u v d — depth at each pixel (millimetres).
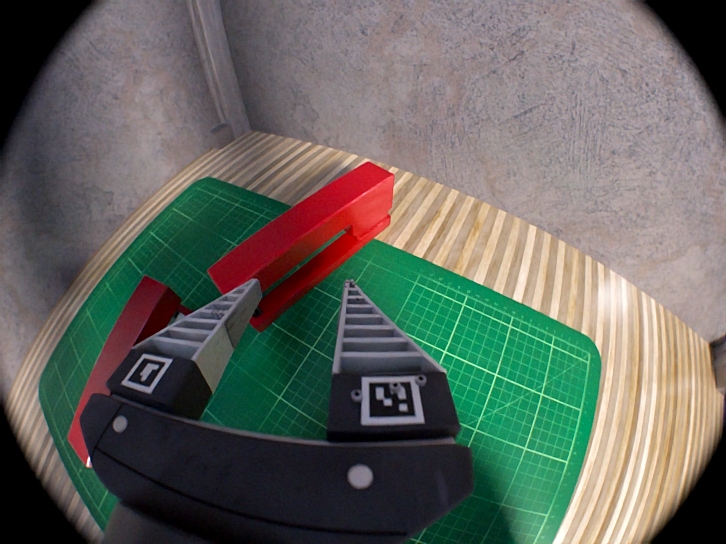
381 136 322
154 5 161
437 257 266
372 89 272
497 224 293
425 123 275
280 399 188
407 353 93
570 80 149
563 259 265
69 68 117
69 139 174
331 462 52
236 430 66
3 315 129
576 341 206
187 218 303
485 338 214
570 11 100
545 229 286
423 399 74
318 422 179
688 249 155
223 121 400
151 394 66
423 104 257
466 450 56
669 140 115
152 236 289
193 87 315
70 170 196
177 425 55
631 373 181
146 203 337
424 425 66
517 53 160
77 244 248
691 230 142
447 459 53
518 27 139
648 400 160
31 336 184
